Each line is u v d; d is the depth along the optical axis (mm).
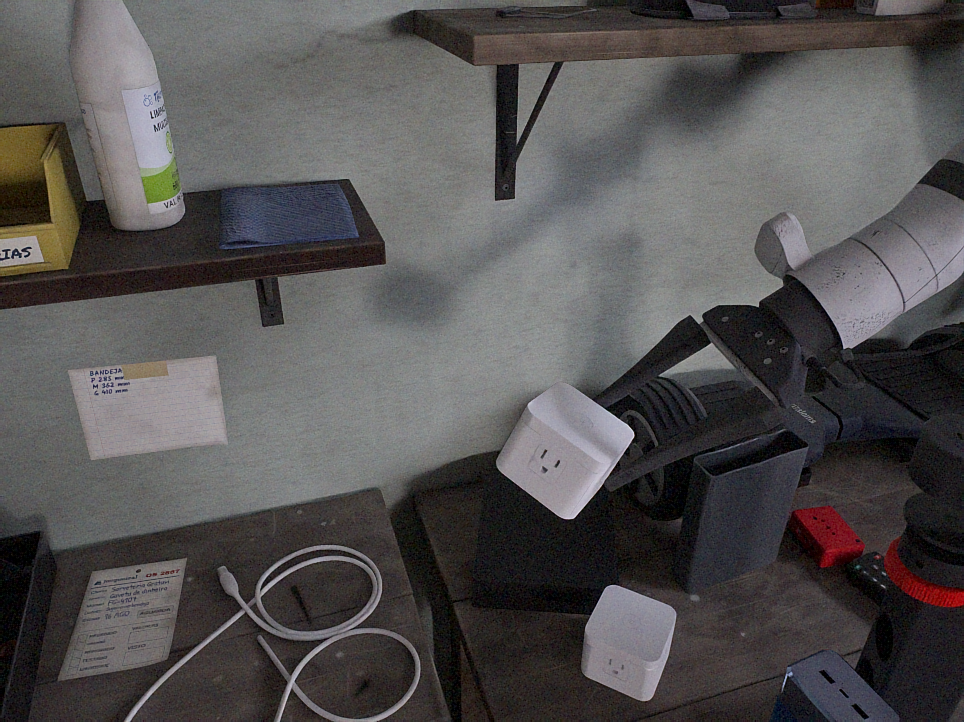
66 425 819
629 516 978
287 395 887
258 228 640
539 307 938
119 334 788
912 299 539
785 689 603
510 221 866
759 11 666
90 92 581
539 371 989
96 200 715
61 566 869
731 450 816
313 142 753
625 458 994
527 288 919
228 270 599
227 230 629
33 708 712
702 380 1091
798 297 550
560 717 729
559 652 794
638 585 876
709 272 996
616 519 973
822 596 863
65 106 671
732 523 826
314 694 727
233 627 795
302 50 709
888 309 537
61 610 813
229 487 926
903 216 539
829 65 897
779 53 868
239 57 695
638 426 944
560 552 860
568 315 958
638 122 855
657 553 920
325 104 739
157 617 805
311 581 851
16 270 562
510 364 968
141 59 587
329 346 873
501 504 931
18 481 834
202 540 907
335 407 917
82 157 695
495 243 874
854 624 829
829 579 886
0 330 748
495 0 741
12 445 811
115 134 598
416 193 814
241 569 866
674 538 943
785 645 804
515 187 847
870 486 1033
